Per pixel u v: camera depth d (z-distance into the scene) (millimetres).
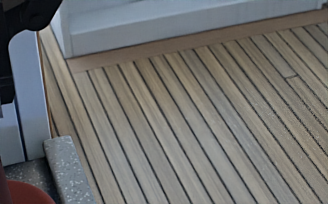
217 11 2290
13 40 407
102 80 2106
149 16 2226
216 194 1717
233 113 1970
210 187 1737
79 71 2146
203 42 2266
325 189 1722
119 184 1751
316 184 1737
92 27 2179
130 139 1888
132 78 2112
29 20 270
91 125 1938
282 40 2270
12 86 294
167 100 2023
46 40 2291
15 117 436
